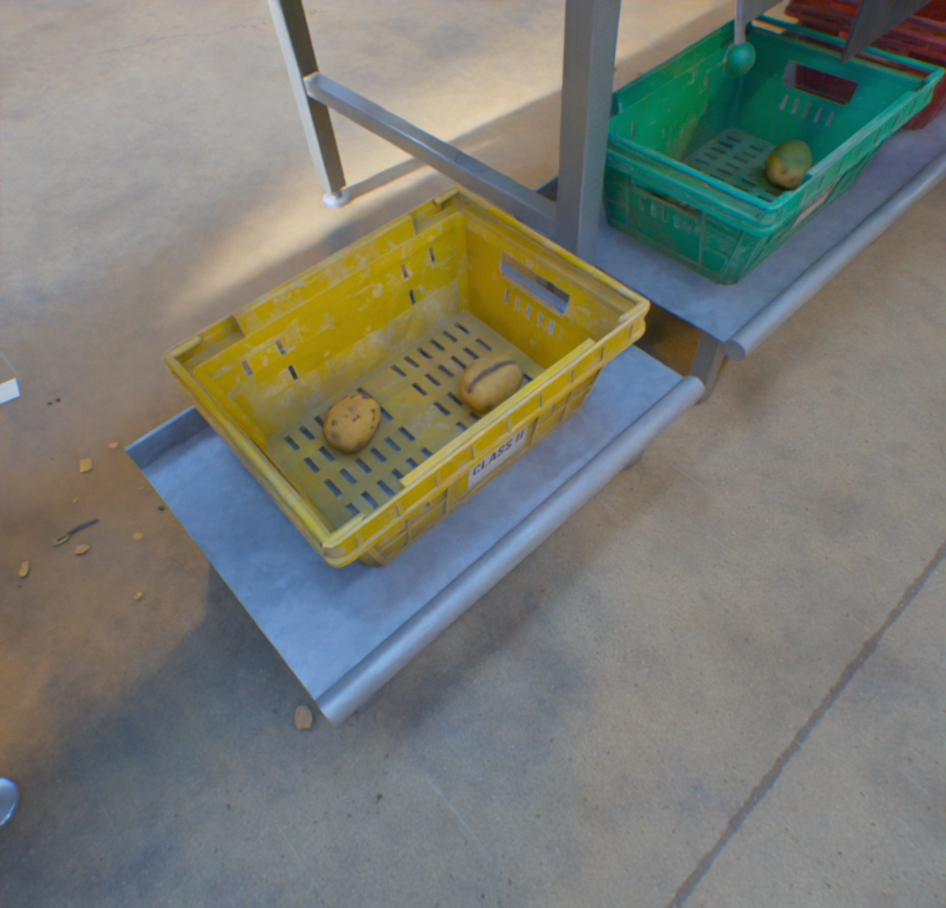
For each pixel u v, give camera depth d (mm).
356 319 789
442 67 1642
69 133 1571
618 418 782
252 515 739
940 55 960
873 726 720
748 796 690
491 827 690
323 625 660
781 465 917
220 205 1365
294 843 694
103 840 709
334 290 752
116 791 735
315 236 1284
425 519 683
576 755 723
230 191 1391
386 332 827
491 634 808
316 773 731
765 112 1052
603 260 946
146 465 803
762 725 728
